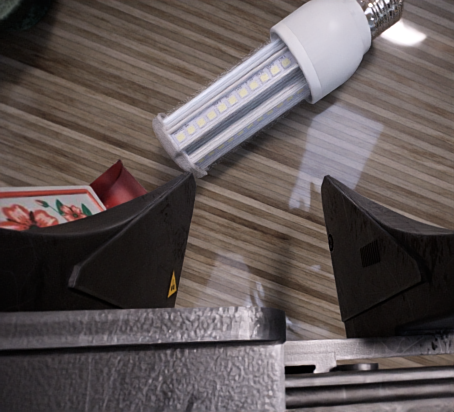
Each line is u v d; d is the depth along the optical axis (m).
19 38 0.190
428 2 0.192
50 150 0.196
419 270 0.065
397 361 0.212
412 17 0.192
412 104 0.197
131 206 0.089
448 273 0.057
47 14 0.189
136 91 0.193
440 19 0.193
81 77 0.192
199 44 0.192
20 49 0.190
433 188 0.202
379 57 0.194
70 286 0.056
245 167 0.199
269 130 0.197
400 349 0.076
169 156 0.197
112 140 0.196
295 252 0.204
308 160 0.199
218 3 0.190
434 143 0.199
